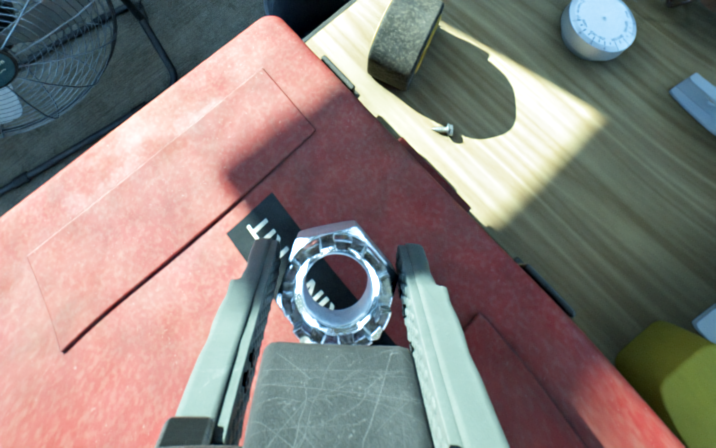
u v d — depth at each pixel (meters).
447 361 0.120
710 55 0.379
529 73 0.383
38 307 0.224
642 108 0.359
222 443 0.100
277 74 0.285
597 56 0.363
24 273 0.232
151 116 0.276
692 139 0.343
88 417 0.203
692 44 0.385
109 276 0.228
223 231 0.240
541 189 0.333
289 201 0.246
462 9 0.419
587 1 0.376
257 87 0.279
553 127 0.357
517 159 0.347
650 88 0.367
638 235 0.311
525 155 0.348
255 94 0.277
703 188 0.326
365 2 0.429
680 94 0.359
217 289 0.225
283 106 0.272
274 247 0.188
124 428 0.200
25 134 1.134
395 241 0.232
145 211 0.245
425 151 0.354
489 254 0.225
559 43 0.395
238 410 0.112
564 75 0.379
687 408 0.253
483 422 0.105
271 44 0.296
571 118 0.360
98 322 0.219
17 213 0.249
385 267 0.180
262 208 0.245
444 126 0.364
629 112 0.358
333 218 0.240
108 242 0.237
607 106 0.362
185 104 0.278
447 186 0.277
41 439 0.203
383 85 0.384
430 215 0.238
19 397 0.210
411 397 0.075
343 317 0.183
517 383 0.196
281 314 0.218
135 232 0.240
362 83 0.386
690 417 0.252
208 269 0.230
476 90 0.378
